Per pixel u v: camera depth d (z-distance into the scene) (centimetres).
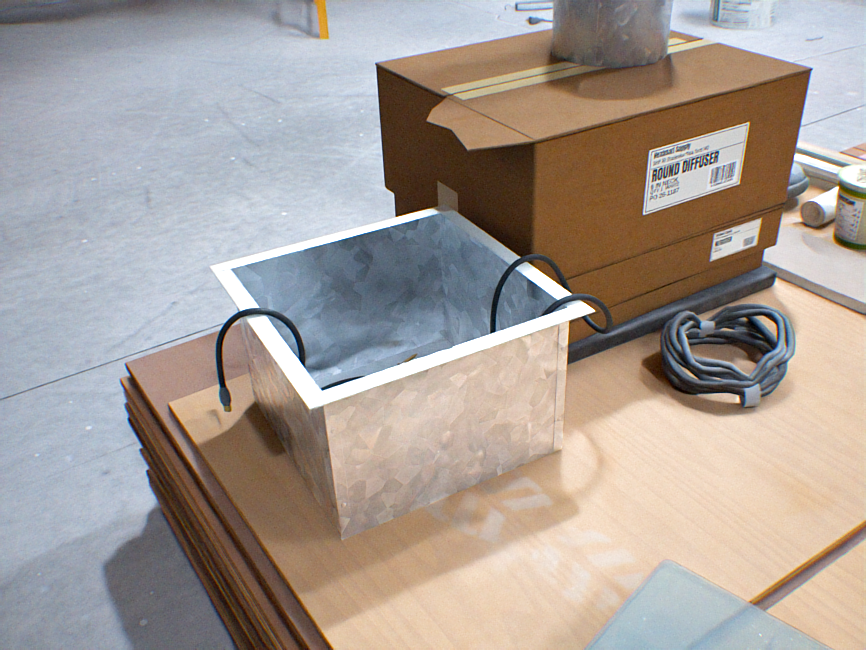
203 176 242.1
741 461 90.9
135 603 115.7
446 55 116.1
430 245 104.7
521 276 90.1
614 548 81.3
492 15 392.6
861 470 89.1
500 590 77.6
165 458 103.7
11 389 158.4
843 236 129.1
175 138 269.3
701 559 79.8
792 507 85.0
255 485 90.4
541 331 83.4
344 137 264.6
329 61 337.5
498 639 73.2
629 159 96.3
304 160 249.6
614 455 92.4
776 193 113.1
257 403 101.8
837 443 92.7
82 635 111.6
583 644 72.5
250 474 91.9
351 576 79.6
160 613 114.1
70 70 339.9
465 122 93.5
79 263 200.0
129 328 175.0
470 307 103.2
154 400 105.7
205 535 96.0
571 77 105.6
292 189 232.1
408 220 101.7
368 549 82.3
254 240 206.8
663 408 98.9
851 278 119.0
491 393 84.1
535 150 88.9
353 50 350.0
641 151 96.7
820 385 101.5
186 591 117.1
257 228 212.4
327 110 287.0
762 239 115.8
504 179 95.5
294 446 90.2
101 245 207.5
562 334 84.9
